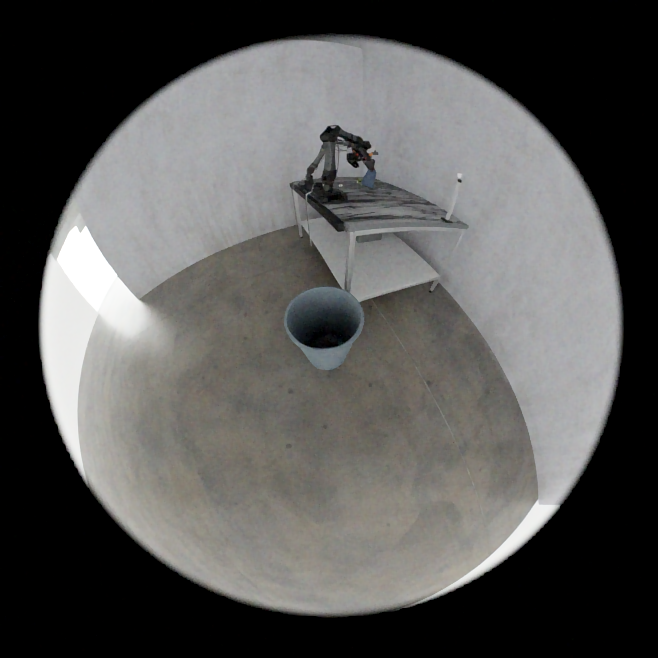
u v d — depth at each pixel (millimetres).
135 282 1362
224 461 692
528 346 671
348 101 733
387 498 587
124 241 843
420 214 760
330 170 712
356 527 477
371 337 1173
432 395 926
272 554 290
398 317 1263
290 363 1078
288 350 1129
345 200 828
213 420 837
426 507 498
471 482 520
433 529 363
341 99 698
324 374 1037
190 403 879
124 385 824
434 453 714
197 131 496
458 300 1329
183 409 845
